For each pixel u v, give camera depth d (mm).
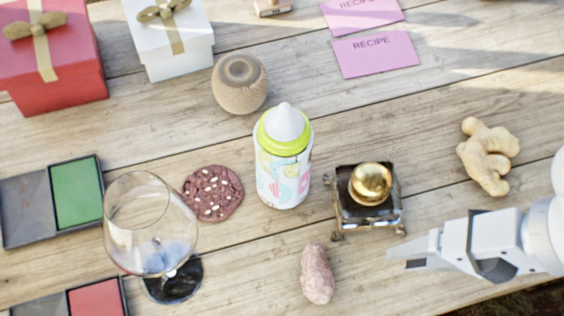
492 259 611
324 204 851
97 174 857
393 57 972
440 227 834
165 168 878
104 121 915
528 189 862
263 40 991
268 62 970
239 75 875
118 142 898
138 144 896
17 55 843
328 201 853
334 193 835
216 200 842
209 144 898
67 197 839
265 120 712
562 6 1027
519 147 868
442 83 951
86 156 869
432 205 850
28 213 839
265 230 832
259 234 829
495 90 945
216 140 900
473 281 797
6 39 857
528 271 624
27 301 774
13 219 834
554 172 544
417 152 892
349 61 968
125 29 1001
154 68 921
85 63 846
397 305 782
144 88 945
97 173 858
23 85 848
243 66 882
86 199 837
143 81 951
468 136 905
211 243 822
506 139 863
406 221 838
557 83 951
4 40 856
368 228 813
